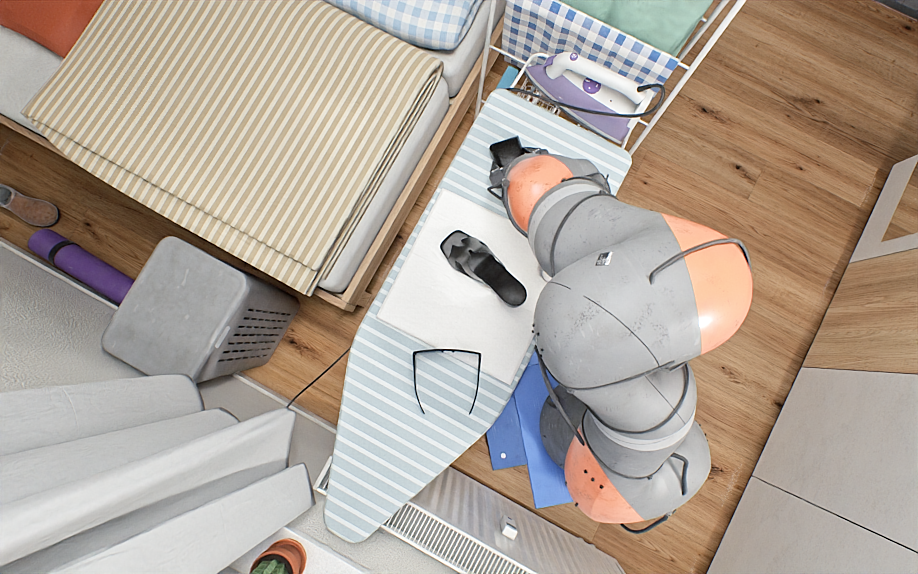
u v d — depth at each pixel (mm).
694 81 2106
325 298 1636
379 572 1111
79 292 1930
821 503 1485
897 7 2138
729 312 457
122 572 573
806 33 2128
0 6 1512
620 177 1154
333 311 2002
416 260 1131
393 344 1111
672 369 511
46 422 745
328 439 1795
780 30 2131
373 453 1083
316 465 1508
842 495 1430
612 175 1154
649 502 732
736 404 1950
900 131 2075
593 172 813
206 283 1434
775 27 2132
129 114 1447
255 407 1718
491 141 1165
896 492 1281
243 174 1426
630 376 488
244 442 898
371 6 1490
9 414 694
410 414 1093
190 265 1441
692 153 2069
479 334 1111
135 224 2049
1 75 1591
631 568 1881
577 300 468
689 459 745
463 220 1141
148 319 1423
